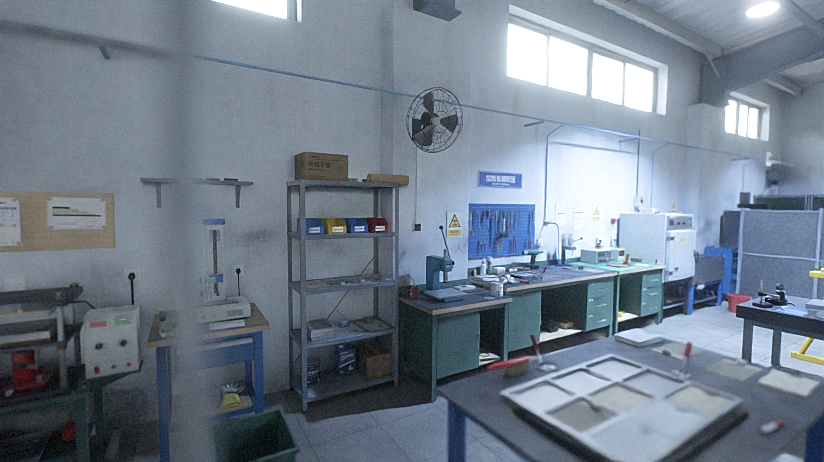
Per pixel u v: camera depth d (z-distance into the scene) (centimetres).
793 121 892.4
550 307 474.6
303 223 286.2
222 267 279.0
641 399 156.5
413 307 331.7
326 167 301.1
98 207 257.2
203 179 33.4
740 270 627.1
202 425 34.0
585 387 166.9
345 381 325.0
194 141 32.4
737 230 733.1
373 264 366.9
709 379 178.9
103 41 103.8
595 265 496.7
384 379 330.5
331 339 306.3
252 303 310.2
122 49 106.4
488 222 439.4
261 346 258.2
